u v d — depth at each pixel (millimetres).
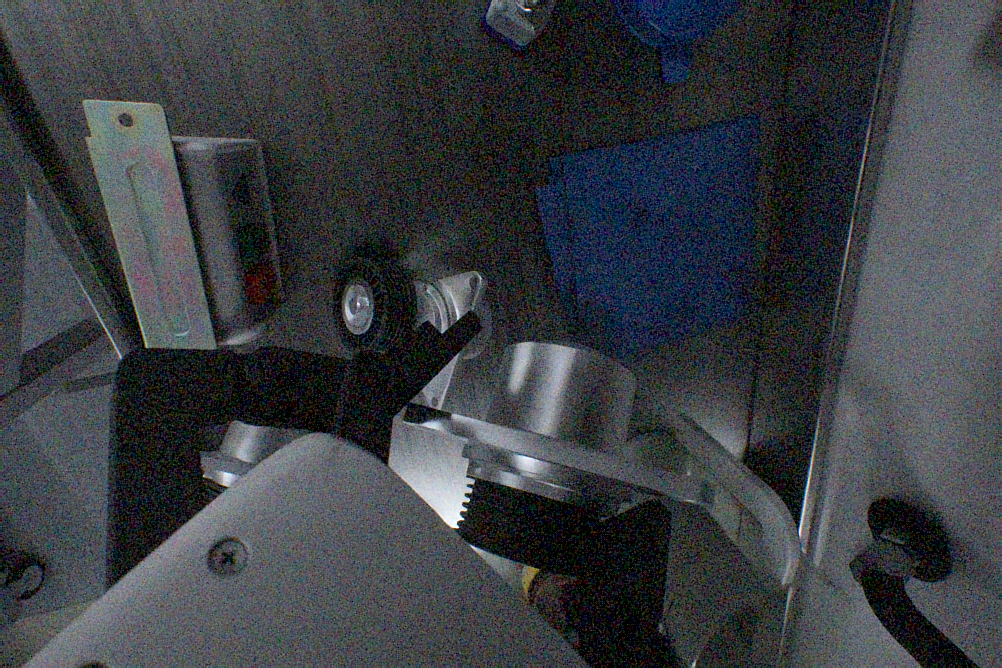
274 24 252
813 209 316
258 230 257
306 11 252
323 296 313
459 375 356
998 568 265
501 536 158
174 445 83
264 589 65
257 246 259
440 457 382
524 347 156
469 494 178
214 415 97
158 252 215
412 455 376
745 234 348
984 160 232
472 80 280
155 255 215
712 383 408
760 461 432
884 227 287
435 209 305
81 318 1079
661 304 359
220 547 66
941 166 251
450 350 130
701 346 390
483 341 300
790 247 343
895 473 316
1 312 377
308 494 77
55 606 1362
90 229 272
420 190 299
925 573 300
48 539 1276
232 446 290
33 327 1067
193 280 221
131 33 242
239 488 74
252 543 68
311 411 108
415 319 280
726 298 367
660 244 339
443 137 290
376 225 302
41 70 241
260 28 251
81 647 53
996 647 274
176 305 226
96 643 54
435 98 280
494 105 288
